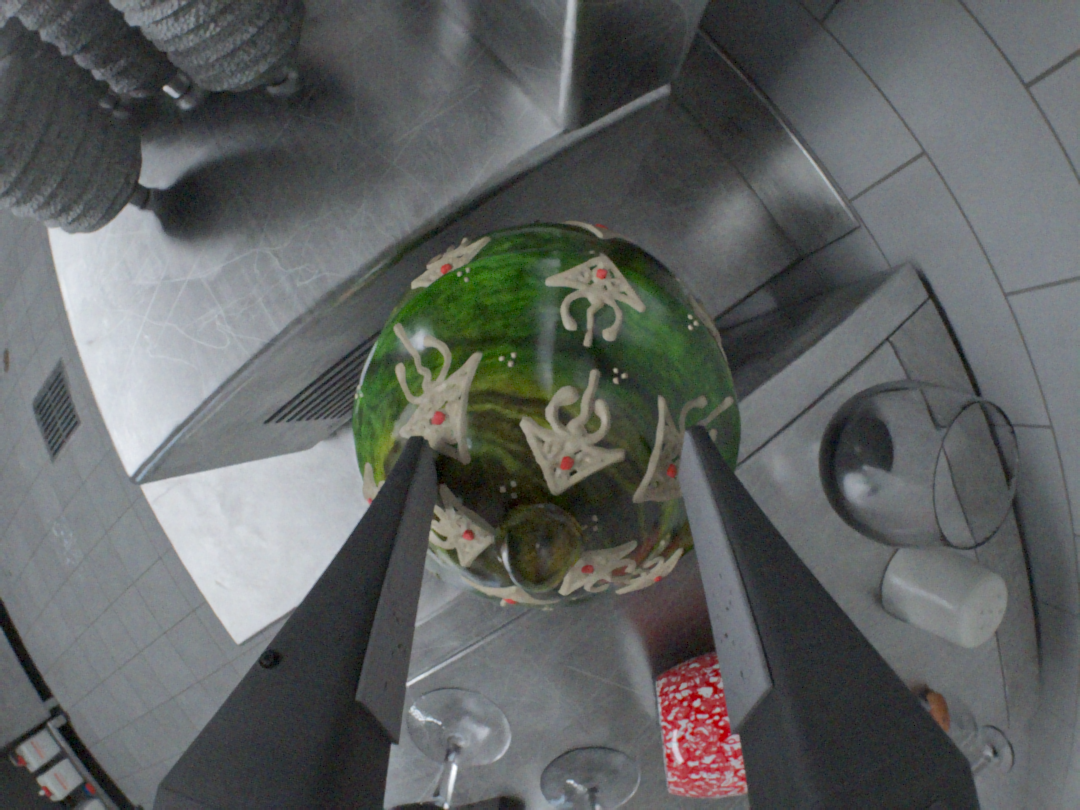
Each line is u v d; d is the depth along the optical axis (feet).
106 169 0.460
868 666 0.208
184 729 4.426
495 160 0.626
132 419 0.634
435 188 0.627
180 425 0.636
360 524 0.323
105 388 0.634
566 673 0.879
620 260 0.528
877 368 0.868
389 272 0.662
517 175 0.639
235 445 0.848
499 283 0.455
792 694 0.206
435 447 0.423
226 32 0.415
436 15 0.624
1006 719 0.871
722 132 1.314
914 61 0.598
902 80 0.659
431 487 0.406
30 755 3.223
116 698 4.437
